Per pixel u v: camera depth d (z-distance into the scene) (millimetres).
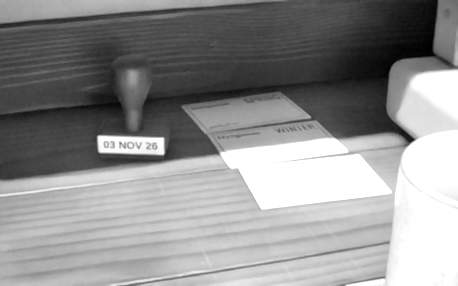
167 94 669
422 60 593
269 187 527
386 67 720
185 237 474
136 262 449
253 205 509
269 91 689
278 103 660
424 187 323
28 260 449
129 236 474
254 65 681
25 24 612
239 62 676
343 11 683
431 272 329
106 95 654
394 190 528
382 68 719
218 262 450
